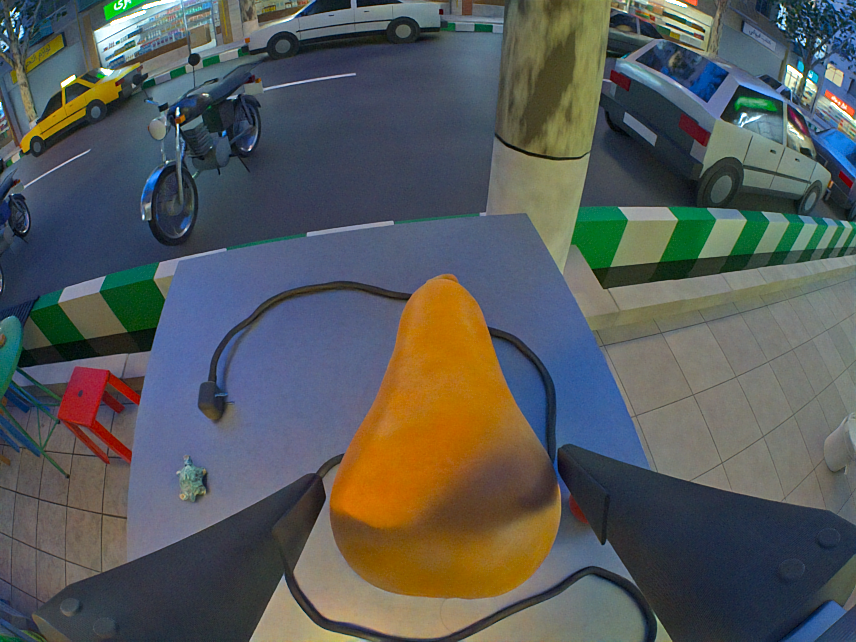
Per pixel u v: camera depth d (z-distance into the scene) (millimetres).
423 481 82
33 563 844
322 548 342
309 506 91
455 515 77
